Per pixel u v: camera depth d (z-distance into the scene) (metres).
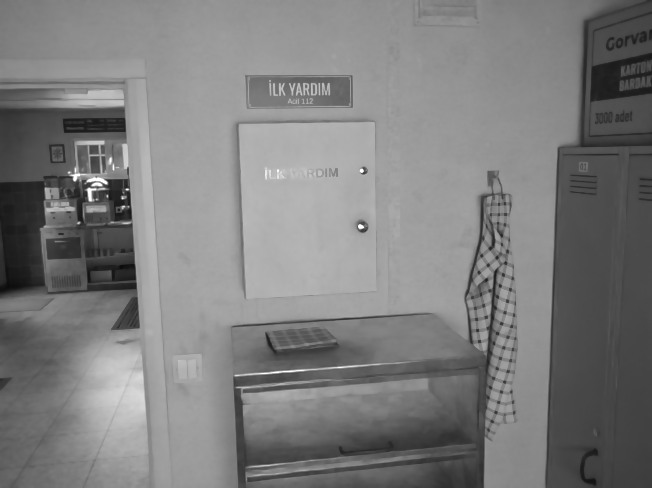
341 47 1.676
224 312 1.732
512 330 1.779
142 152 1.618
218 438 1.784
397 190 1.760
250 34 1.632
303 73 1.670
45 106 7.432
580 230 1.712
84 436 3.924
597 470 1.684
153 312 1.685
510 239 1.841
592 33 1.709
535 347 1.909
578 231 1.722
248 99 1.652
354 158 1.574
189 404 1.754
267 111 1.669
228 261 1.712
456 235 1.811
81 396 4.586
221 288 1.720
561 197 1.805
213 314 1.727
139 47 1.592
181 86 1.623
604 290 1.615
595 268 1.650
